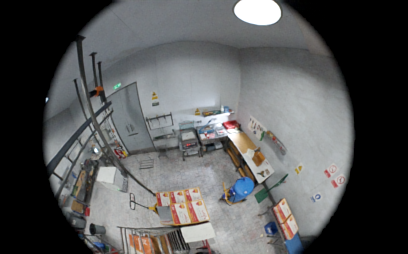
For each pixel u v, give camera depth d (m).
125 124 2.645
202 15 0.380
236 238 0.953
